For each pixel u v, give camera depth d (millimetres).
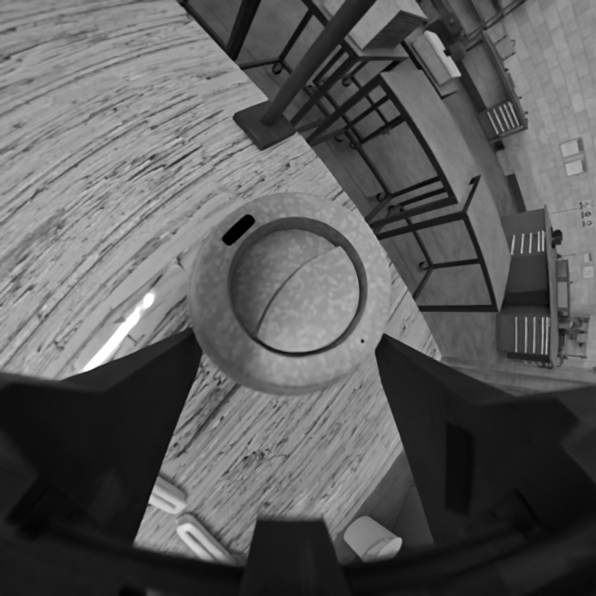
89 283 167
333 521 302
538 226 2794
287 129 259
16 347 127
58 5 115
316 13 508
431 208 917
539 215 2793
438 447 56
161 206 202
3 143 113
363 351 75
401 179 1800
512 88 2696
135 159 184
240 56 1087
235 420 236
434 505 52
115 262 180
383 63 1884
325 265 80
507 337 2849
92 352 167
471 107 3458
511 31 2300
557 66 2227
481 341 2625
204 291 67
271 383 69
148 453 55
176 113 201
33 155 129
